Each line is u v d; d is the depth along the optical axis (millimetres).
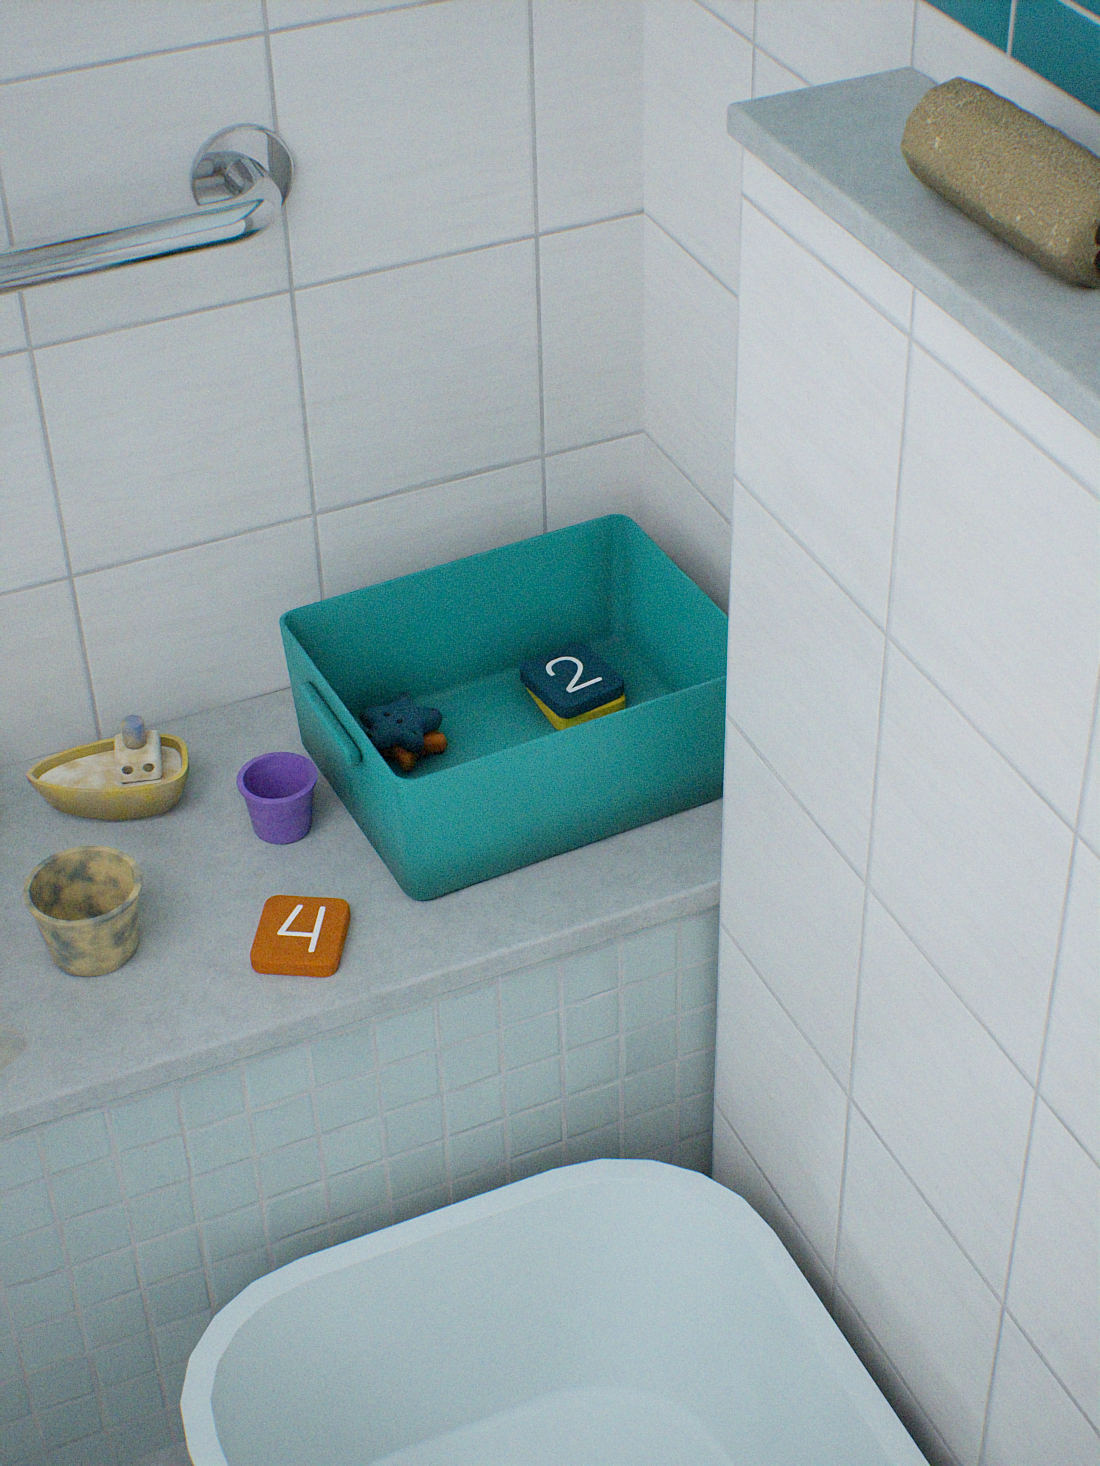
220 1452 1661
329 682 1904
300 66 1673
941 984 1472
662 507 1992
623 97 1795
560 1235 1864
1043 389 1155
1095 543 1172
